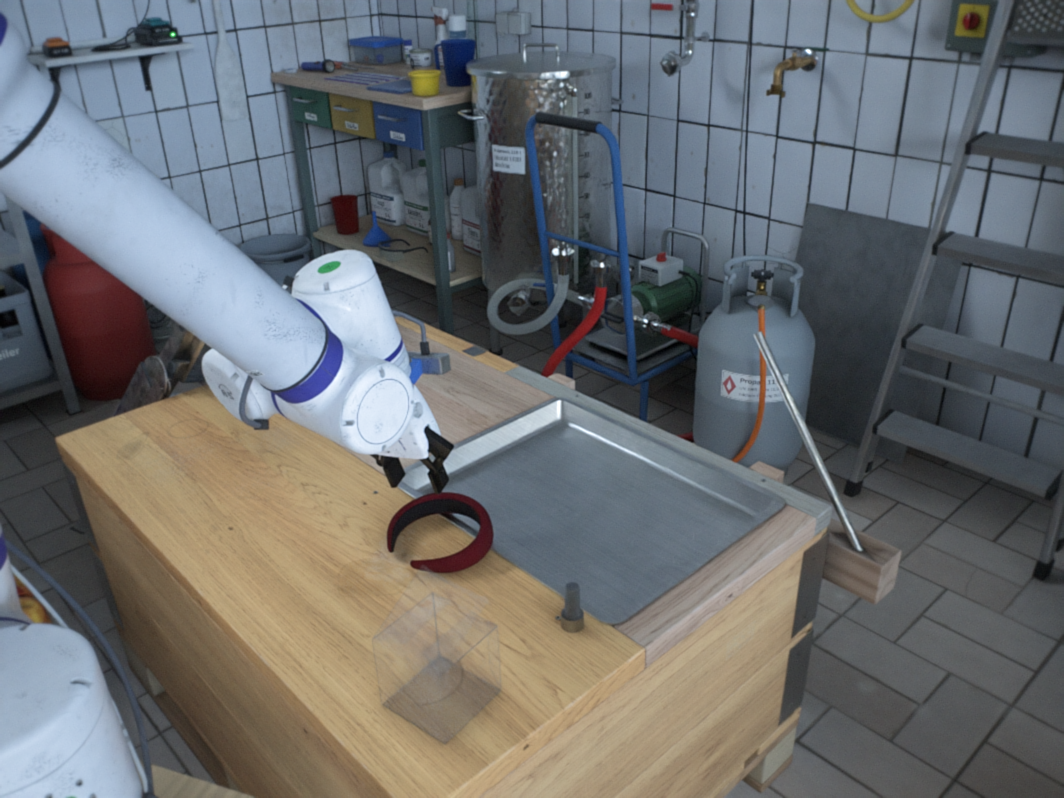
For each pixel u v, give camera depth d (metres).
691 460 1.523
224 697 1.371
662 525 1.424
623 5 2.921
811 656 1.910
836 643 1.941
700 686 1.288
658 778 1.295
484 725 1.040
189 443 1.632
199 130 3.529
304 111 3.598
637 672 1.147
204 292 0.771
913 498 2.406
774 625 1.398
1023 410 2.110
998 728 1.723
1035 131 2.154
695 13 2.645
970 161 2.290
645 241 3.203
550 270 2.701
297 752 1.173
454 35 3.410
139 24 3.159
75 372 2.986
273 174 3.802
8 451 2.776
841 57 2.446
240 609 1.230
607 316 2.742
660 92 2.933
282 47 3.645
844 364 2.650
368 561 1.315
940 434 2.238
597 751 1.145
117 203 0.690
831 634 1.966
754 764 1.540
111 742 0.748
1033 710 1.759
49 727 0.678
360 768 1.004
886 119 2.414
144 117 3.372
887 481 2.482
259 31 3.559
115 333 2.946
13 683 0.714
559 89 2.694
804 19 2.486
